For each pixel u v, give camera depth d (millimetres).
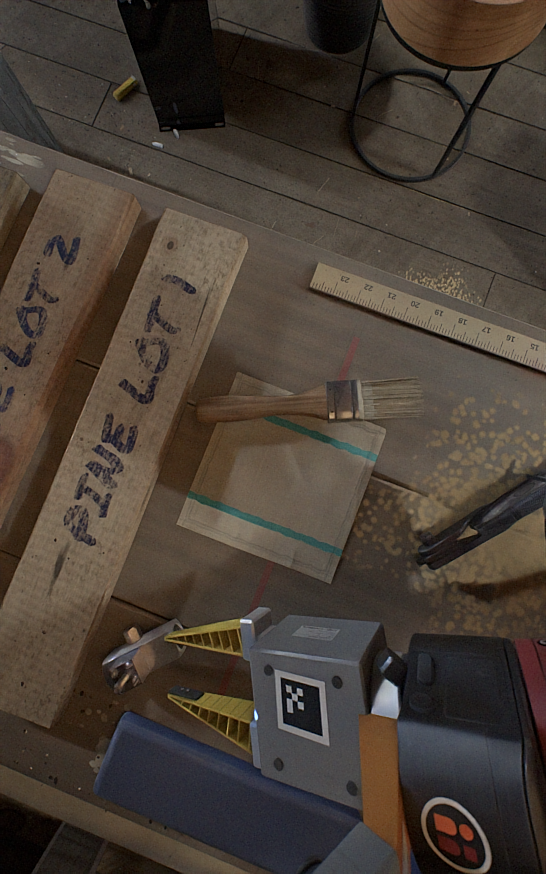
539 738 139
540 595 328
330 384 328
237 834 298
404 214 1239
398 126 1264
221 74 1258
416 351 346
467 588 329
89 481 318
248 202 1246
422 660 177
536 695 148
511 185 1242
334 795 184
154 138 1270
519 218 1233
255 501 336
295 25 1297
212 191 1251
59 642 308
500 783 123
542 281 1215
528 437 339
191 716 323
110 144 1268
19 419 323
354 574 331
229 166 1259
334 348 347
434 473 337
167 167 1259
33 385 325
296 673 201
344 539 332
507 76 1274
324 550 331
